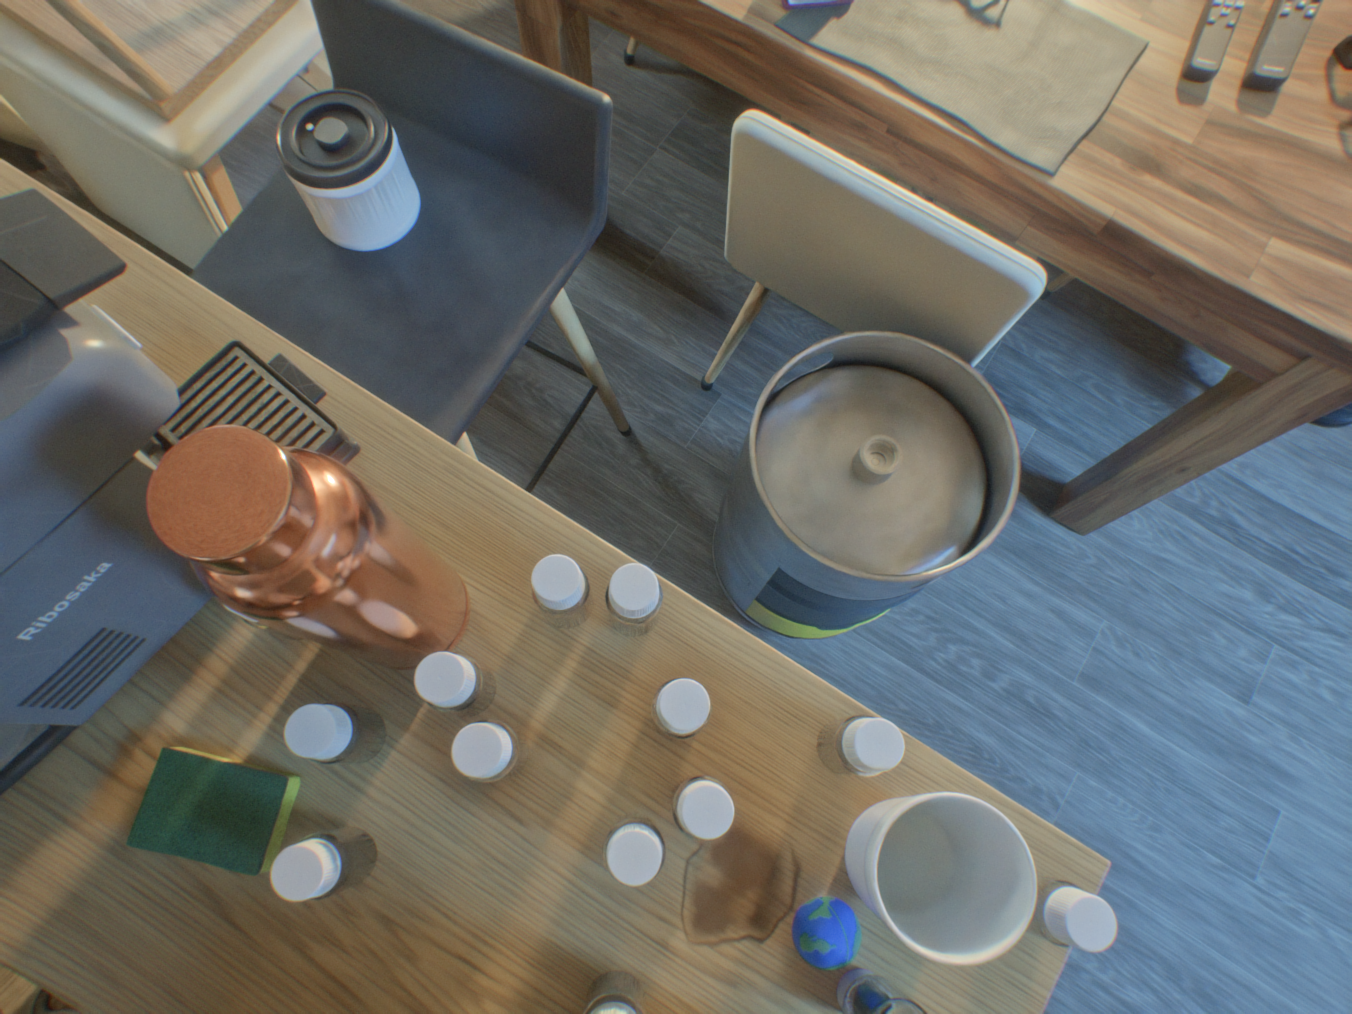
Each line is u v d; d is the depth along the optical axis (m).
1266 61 1.084
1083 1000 1.462
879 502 1.126
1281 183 1.055
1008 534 1.708
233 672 0.523
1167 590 1.686
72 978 0.472
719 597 1.647
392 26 0.914
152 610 0.480
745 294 1.846
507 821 0.504
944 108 1.065
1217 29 1.098
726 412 1.763
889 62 1.085
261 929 0.481
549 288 0.998
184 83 1.288
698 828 0.430
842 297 1.232
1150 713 1.613
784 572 1.178
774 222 1.154
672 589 0.549
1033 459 1.758
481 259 1.004
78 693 0.472
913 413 1.174
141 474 0.399
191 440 0.295
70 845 0.490
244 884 0.488
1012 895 0.425
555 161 0.968
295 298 0.981
